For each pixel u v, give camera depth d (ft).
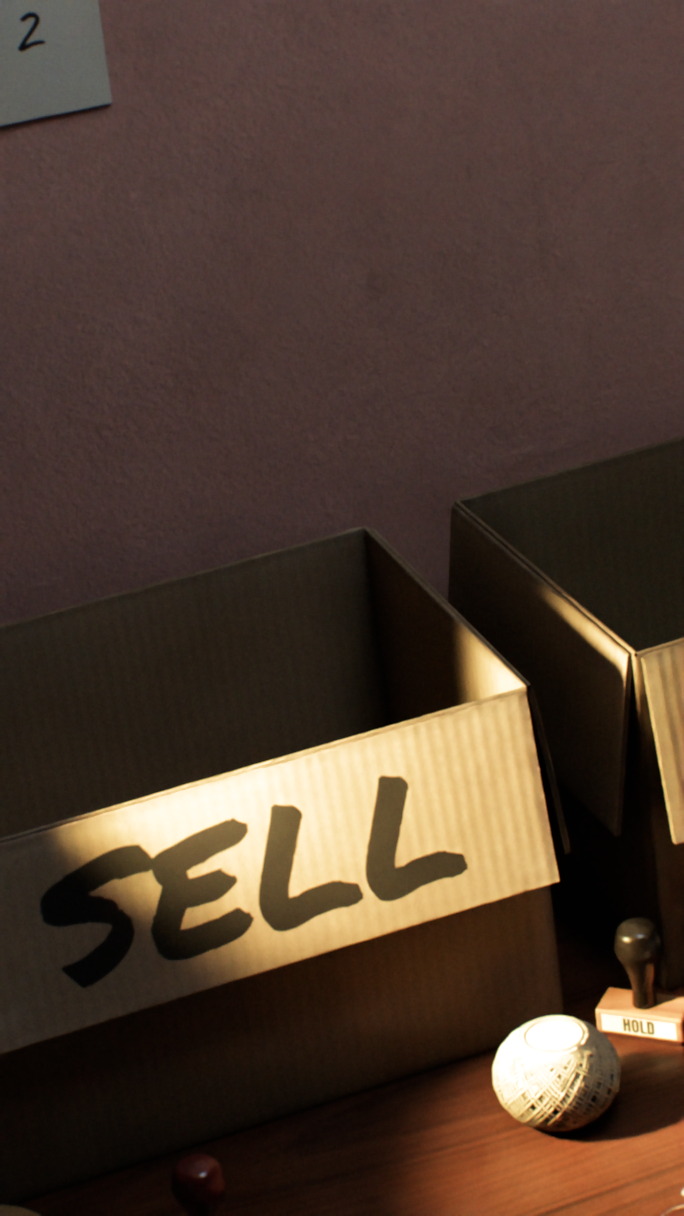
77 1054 5.438
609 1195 5.323
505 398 6.386
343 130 6.028
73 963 5.301
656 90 6.244
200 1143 5.609
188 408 6.132
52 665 6.040
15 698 6.041
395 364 6.263
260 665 6.205
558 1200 5.328
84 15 5.742
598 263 6.346
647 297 6.418
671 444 6.365
